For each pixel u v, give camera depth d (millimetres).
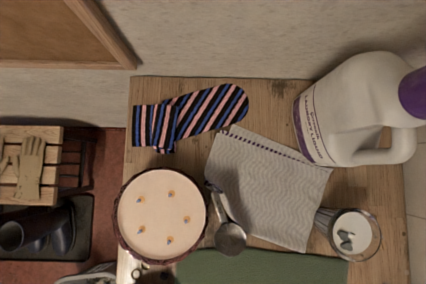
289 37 335
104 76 510
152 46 371
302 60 408
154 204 402
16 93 662
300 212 454
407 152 260
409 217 449
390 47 355
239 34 330
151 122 473
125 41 357
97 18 271
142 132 475
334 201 462
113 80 535
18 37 326
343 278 441
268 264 444
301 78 494
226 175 463
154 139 449
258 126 479
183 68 456
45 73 500
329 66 430
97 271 1143
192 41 353
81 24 291
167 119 457
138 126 476
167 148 448
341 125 309
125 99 701
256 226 449
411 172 446
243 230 416
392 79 248
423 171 421
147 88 489
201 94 483
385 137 476
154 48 377
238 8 274
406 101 225
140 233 396
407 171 455
